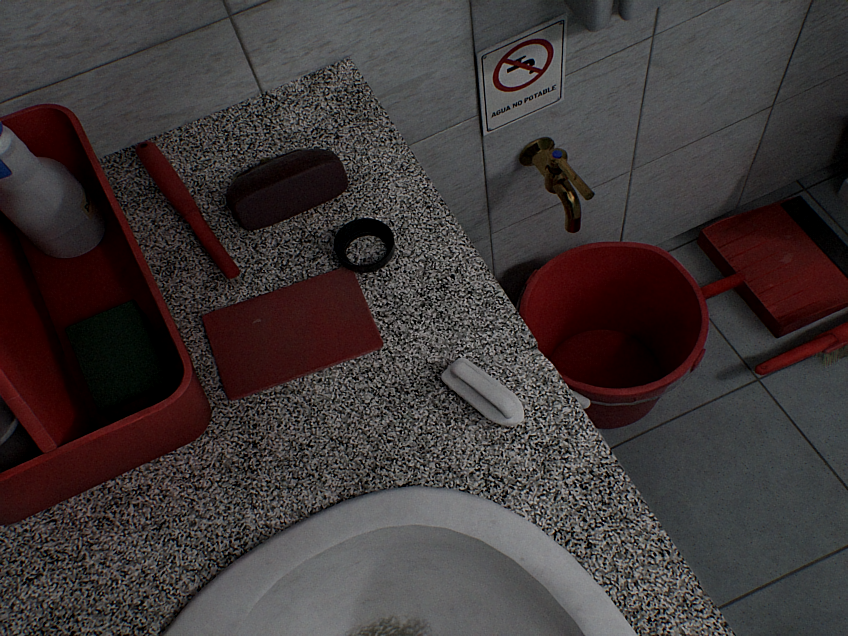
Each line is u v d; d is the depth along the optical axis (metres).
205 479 0.864
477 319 0.911
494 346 0.896
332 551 0.820
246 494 0.854
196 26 0.962
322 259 0.960
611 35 1.262
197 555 0.833
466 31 1.134
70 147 0.970
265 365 0.901
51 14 0.889
